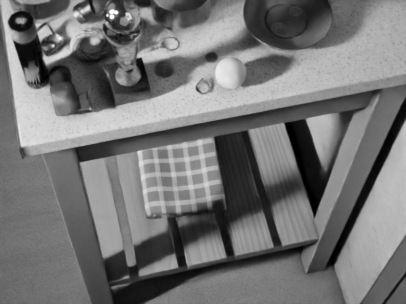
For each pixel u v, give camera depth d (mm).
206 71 1106
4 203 1954
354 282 1745
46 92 1087
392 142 1361
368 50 1126
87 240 1410
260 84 1097
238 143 1790
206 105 1080
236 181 1746
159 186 1666
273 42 1118
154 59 1114
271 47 1098
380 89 1170
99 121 1067
